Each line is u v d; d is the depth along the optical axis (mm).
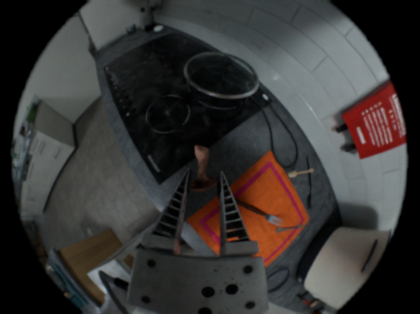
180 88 399
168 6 343
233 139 385
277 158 390
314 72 231
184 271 57
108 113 358
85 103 1117
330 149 342
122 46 456
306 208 367
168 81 402
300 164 398
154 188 331
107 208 1054
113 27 358
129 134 347
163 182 337
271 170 377
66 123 919
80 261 325
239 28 303
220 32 379
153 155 344
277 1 102
